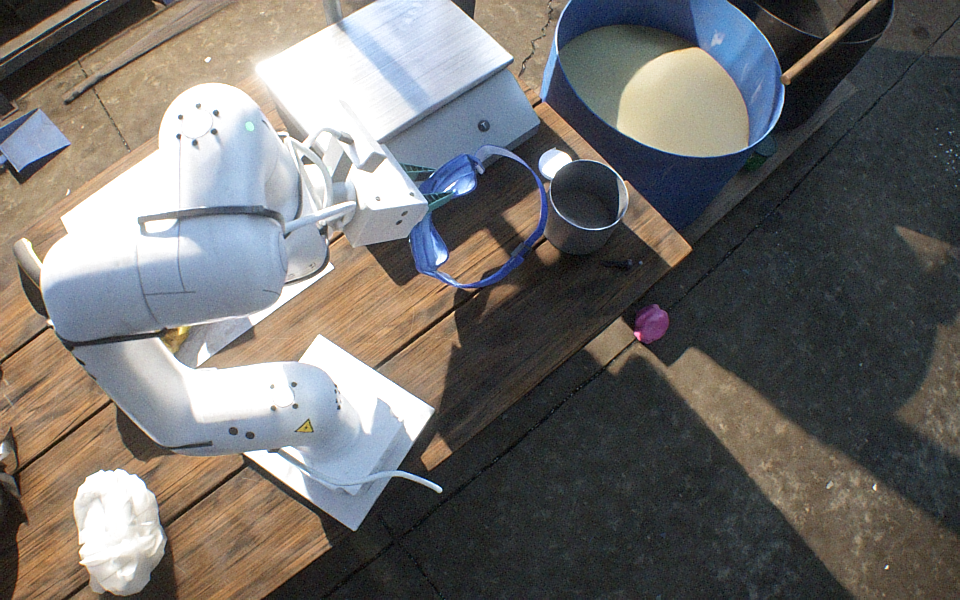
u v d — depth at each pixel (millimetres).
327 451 637
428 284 865
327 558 1438
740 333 1702
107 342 373
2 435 751
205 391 510
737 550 1481
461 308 855
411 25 903
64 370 791
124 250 351
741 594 1439
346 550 1448
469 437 792
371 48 883
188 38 2002
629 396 1624
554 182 872
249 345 821
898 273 1801
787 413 1621
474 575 1442
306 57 873
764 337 1701
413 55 881
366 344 830
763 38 1319
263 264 368
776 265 1787
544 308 860
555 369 831
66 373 790
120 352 402
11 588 679
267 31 2021
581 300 867
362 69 868
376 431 705
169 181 366
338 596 1406
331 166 619
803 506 1527
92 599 684
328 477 632
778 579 1454
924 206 1904
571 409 1605
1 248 852
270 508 745
